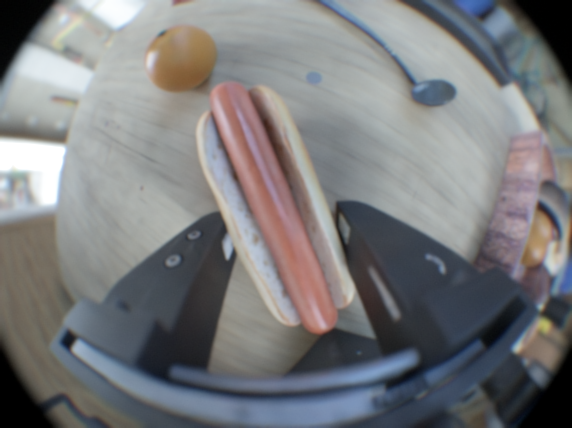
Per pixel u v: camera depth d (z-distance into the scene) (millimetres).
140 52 99
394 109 97
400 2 75
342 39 92
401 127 99
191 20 94
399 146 100
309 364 99
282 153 80
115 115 109
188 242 68
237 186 87
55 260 171
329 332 107
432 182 101
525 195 59
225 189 81
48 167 470
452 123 93
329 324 77
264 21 93
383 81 95
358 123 101
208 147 76
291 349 122
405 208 105
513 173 77
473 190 98
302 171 77
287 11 90
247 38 96
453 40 76
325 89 99
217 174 79
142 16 90
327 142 104
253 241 87
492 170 93
